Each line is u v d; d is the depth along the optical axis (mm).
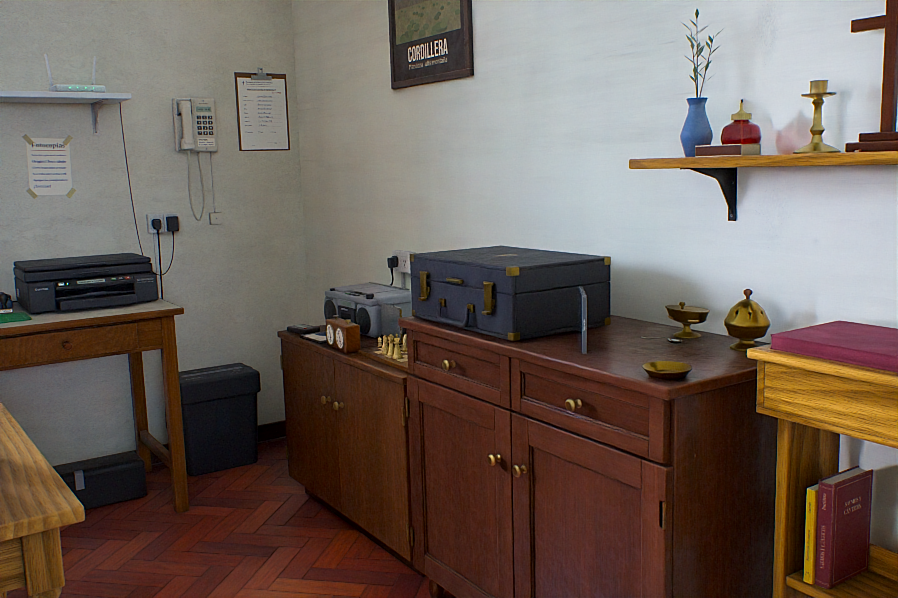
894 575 1588
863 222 1657
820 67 1696
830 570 1558
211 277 3638
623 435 1641
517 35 2461
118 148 3375
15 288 3138
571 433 1772
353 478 2741
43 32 3185
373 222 3298
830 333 1519
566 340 1944
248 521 2983
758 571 1743
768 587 1768
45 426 3341
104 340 2846
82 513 1213
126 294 3123
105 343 2849
